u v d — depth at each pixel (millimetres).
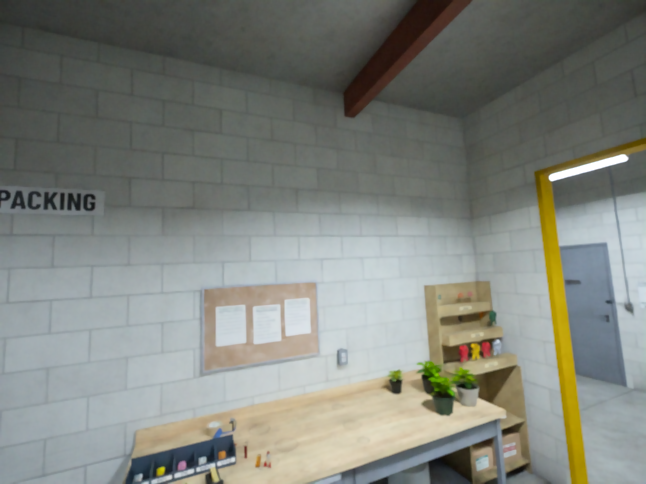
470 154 3371
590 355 4883
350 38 2184
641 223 4313
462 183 3359
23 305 1806
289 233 2507
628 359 4446
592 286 4857
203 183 2284
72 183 1966
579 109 2415
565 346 2569
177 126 2257
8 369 1750
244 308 2283
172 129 2241
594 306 4833
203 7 1876
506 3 1947
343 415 2182
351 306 2657
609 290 4659
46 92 1965
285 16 1970
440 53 2381
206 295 2192
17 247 1824
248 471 1614
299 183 2592
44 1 1788
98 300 1952
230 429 2030
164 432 1995
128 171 2099
